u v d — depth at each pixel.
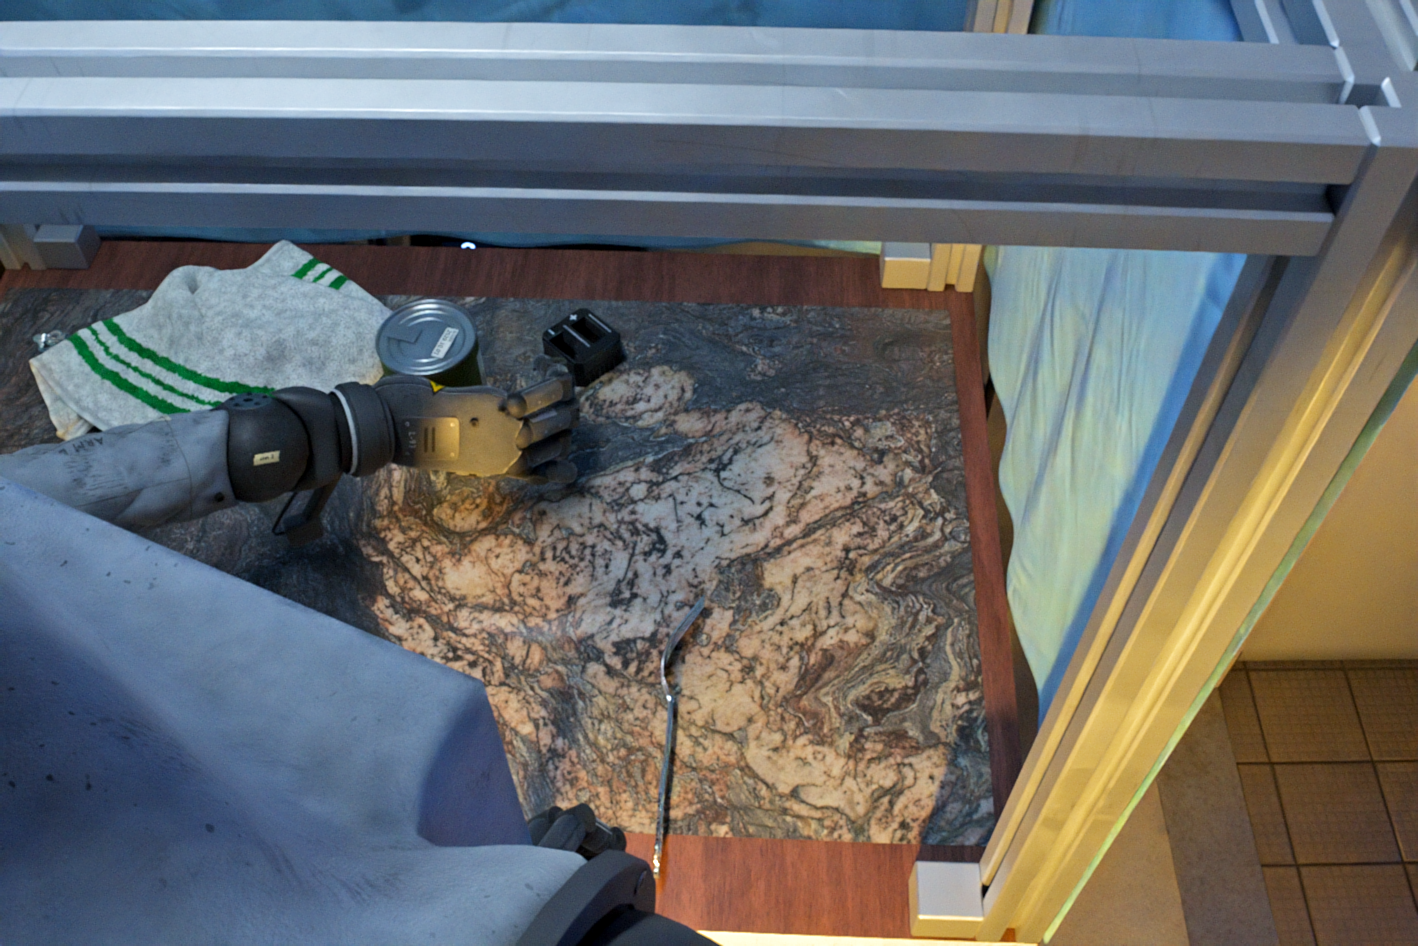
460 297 1.141
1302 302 0.356
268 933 0.183
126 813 0.188
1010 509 0.996
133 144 0.331
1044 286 0.920
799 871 0.832
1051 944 1.688
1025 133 0.315
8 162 0.349
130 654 0.275
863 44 0.335
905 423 1.051
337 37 0.339
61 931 0.176
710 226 0.345
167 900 0.181
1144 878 1.739
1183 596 0.477
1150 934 1.693
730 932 0.809
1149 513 0.485
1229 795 1.808
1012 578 0.940
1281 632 1.867
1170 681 0.531
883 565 0.970
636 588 0.960
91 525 0.308
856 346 1.102
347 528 0.995
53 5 1.000
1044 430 0.892
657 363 1.092
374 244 1.388
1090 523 0.764
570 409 0.954
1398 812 1.787
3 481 0.316
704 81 0.338
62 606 0.275
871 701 0.903
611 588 0.961
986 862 0.778
